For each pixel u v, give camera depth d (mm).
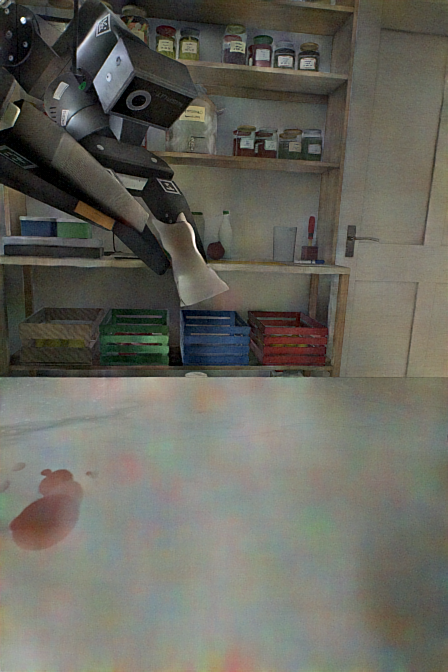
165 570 171
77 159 241
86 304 2244
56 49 412
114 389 361
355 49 2030
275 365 1985
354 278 2258
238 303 2339
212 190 2201
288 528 199
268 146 1990
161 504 212
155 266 349
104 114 397
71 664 133
